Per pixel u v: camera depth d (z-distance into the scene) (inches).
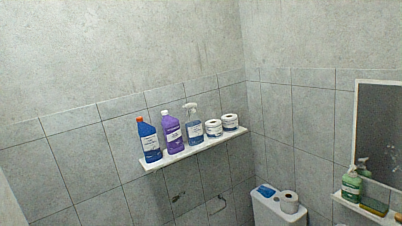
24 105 39.18
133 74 47.52
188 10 51.04
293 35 46.24
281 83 52.18
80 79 42.75
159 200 56.00
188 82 54.04
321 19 40.38
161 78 50.78
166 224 58.38
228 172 66.03
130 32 45.70
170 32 49.88
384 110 35.08
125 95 47.49
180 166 57.27
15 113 38.76
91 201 47.67
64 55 40.77
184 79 53.70
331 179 47.73
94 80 43.99
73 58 41.56
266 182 68.17
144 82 49.01
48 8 38.39
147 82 49.34
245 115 65.27
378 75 34.91
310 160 51.18
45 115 41.00
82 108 43.56
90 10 41.52
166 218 58.04
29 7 37.13
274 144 60.21
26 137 39.91
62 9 39.39
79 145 44.50
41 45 38.84
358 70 37.18
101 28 42.95
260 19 52.63
